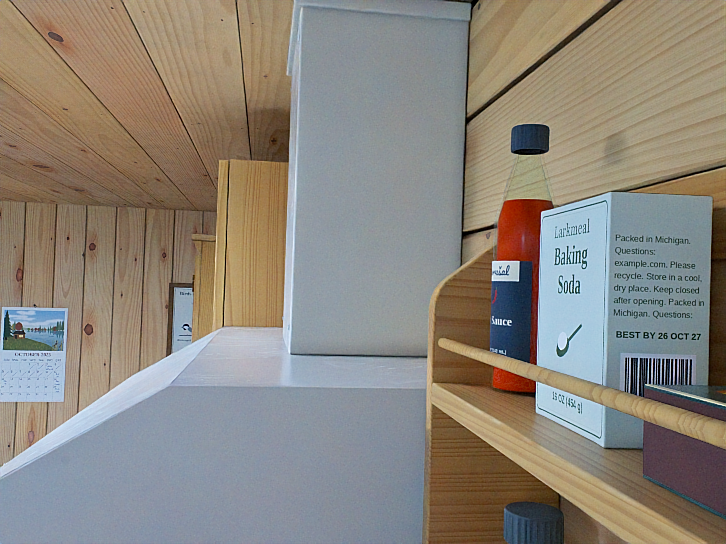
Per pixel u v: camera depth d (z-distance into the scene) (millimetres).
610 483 261
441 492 524
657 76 427
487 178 743
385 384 576
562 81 564
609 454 309
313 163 800
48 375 3234
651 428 266
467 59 829
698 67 388
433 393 516
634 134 450
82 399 3259
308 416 548
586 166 515
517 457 346
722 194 344
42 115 1487
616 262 321
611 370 320
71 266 3260
